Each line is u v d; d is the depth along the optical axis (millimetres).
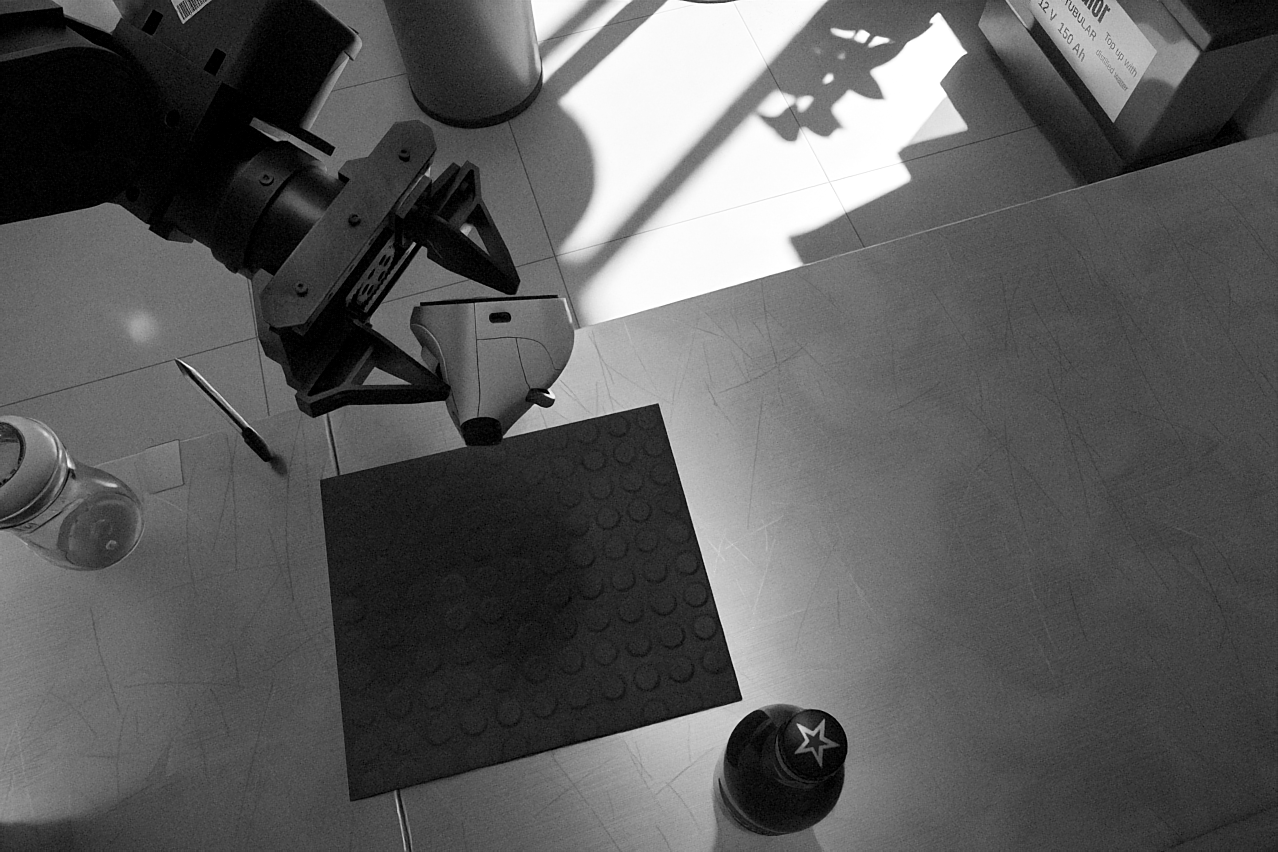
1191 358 684
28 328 1749
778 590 609
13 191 306
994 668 584
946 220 1838
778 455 652
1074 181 1879
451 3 1678
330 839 545
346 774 561
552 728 567
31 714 579
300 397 378
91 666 592
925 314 704
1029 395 671
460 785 557
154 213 357
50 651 596
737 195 1873
